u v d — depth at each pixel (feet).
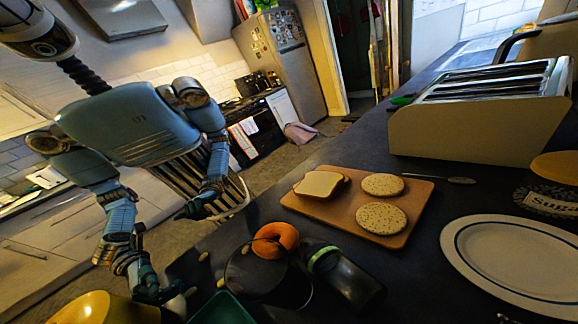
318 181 1.610
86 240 5.585
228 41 8.401
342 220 1.334
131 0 5.696
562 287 0.771
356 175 1.698
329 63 8.617
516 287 0.806
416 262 1.020
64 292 5.433
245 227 1.647
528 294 0.765
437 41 5.414
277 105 8.724
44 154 1.817
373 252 1.134
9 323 5.077
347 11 9.161
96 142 1.798
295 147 8.880
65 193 5.024
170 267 1.524
